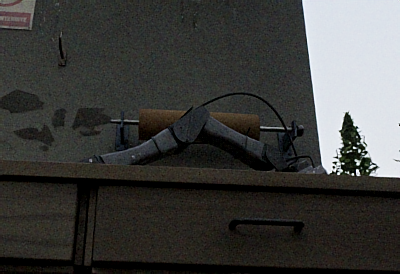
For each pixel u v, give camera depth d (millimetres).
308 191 797
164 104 1690
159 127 1512
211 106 1699
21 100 1655
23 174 761
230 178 782
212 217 766
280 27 1857
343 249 760
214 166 1609
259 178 785
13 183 767
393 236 774
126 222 754
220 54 1789
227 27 1840
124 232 747
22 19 1789
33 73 1704
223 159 1621
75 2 1840
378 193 799
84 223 772
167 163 1602
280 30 1851
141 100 1690
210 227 760
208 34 1821
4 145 1589
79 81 1704
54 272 740
